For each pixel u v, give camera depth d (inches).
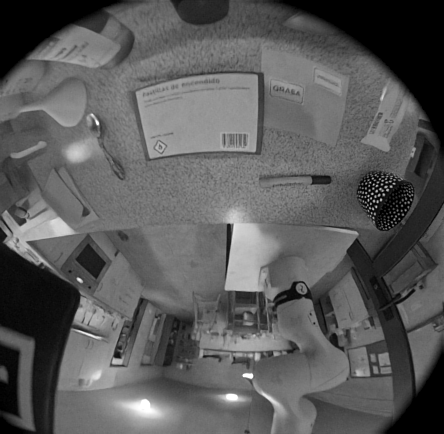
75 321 57.61
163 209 10.74
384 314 8.85
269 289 15.94
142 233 64.46
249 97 3.49
